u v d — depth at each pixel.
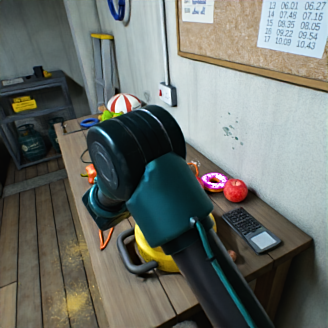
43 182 2.668
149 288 0.654
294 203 0.772
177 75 1.198
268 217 0.826
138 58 1.595
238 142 0.931
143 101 1.758
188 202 0.293
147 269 0.658
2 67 2.793
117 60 2.033
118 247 0.724
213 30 0.853
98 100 2.438
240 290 0.297
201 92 1.054
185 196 0.294
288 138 0.718
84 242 1.926
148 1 1.238
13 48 2.758
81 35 2.158
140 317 0.596
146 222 0.299
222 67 0.884
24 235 2.043
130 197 0.314
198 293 0.303
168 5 1.082
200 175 1.055
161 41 1.241
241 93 0.837
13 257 1.864
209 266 0.295
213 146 1.098
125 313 0.606
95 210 0.510
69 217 2.176
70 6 2.030
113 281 0.680
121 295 0.645
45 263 1.794
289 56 0.626
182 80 1.169
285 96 0.684
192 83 1.097
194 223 0.280
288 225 0.790
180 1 0.976
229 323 0.289
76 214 2.200
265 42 0.677
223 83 0.906
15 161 2.842
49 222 2.145
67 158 1.280
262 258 0.700
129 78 1.889
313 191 0.696
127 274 0.694
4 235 2.062
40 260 1.819
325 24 0.528
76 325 1.420
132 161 0.285
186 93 1.172
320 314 0.816
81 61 2.278
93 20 2.145
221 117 0.979
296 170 0.727
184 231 0.285
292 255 0.731
